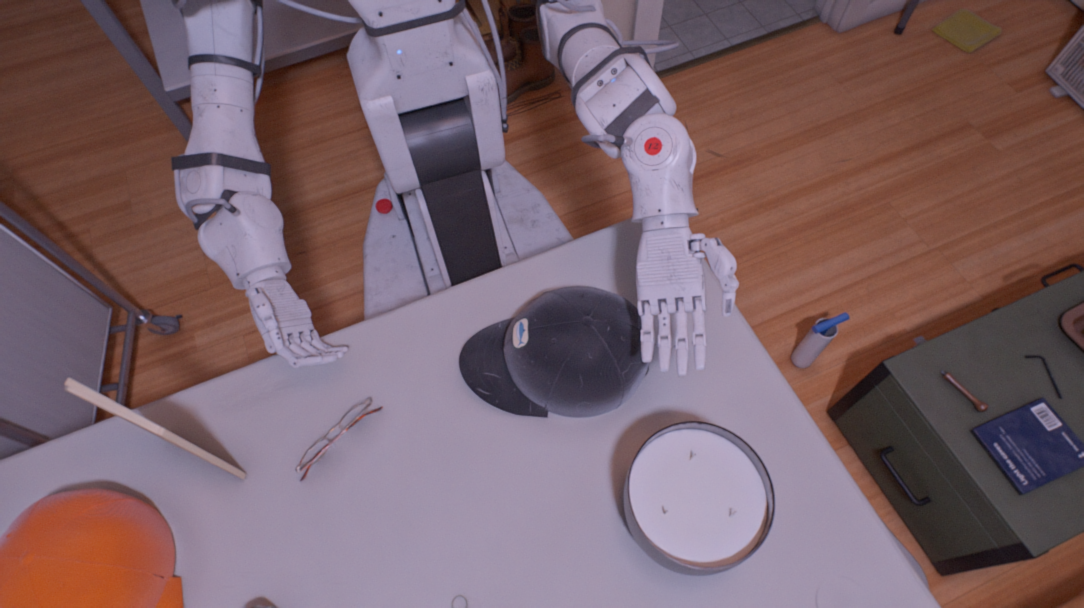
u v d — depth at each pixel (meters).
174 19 2.121
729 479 0.740
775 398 0.915
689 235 0.744
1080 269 1.491
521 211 1.532
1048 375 1.335
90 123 2.225
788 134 2.121
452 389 0.935
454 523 0.845
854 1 2.233
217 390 0.944
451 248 1.204
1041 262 1.862
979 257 1.875
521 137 2.147
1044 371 1.340
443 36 0.845
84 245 1.980
